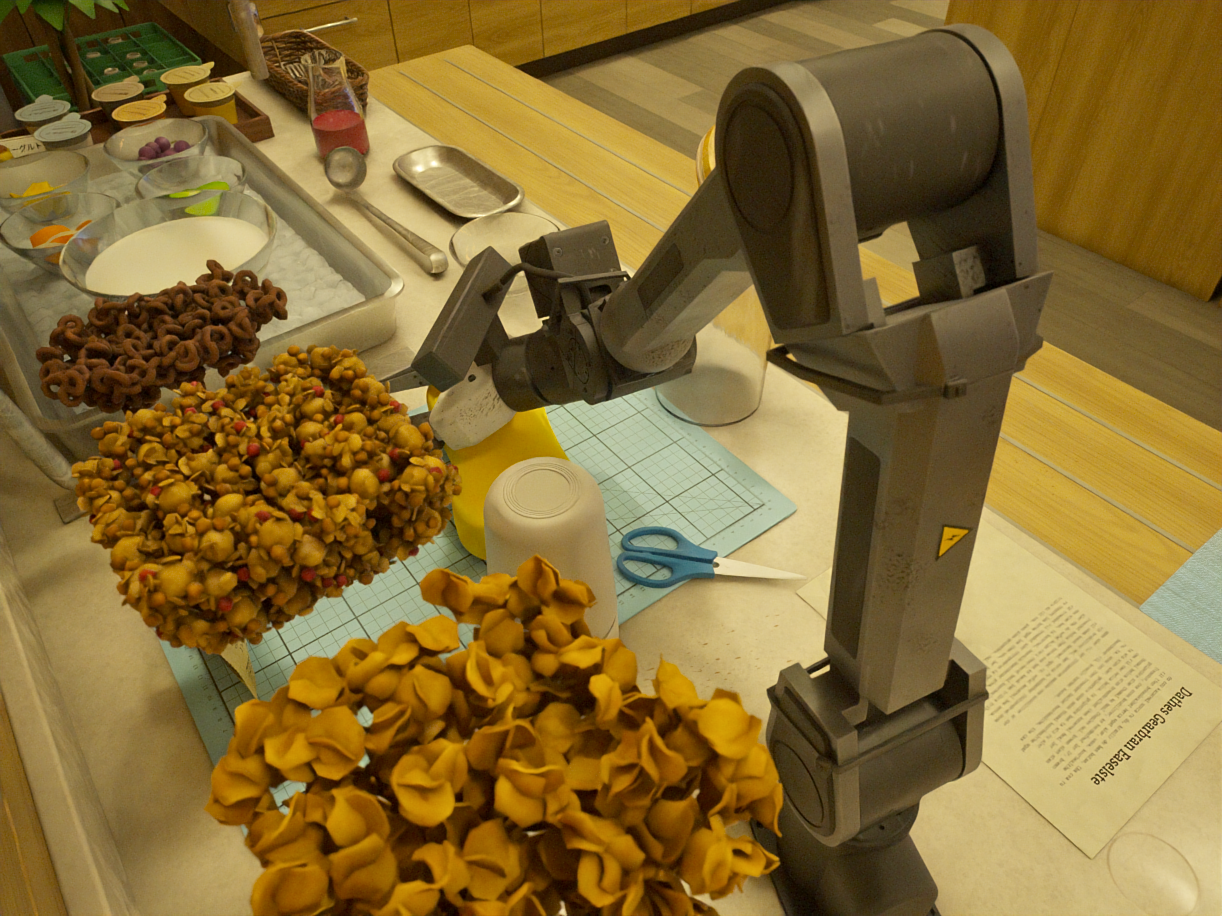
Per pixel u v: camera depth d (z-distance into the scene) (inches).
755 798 9.04
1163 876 19.58
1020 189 11.26
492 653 10.80
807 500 28.05
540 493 20.31
